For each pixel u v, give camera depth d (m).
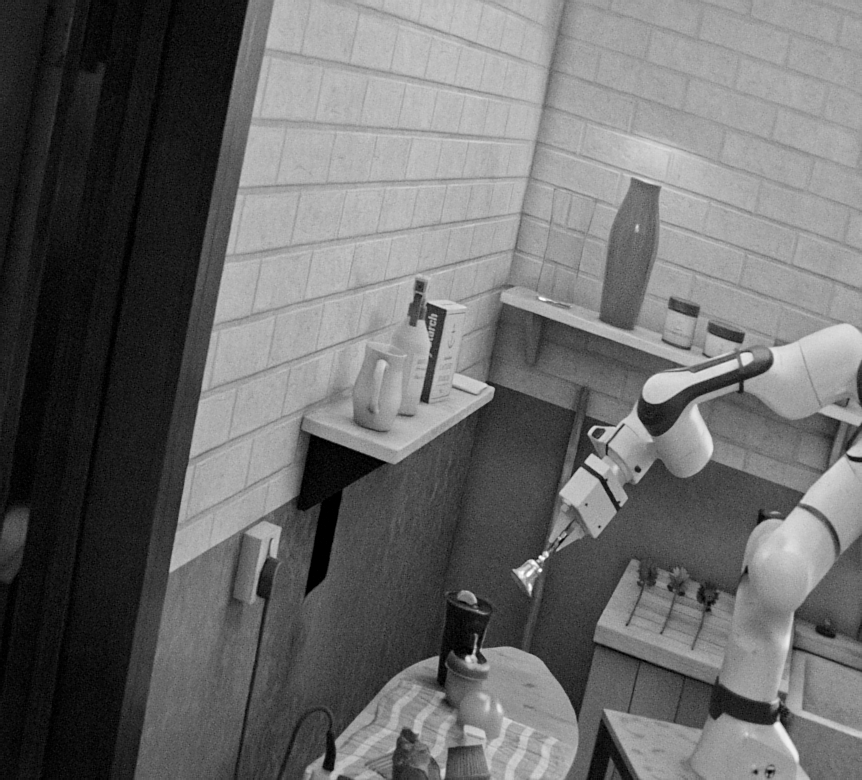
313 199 2.388
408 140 2.828
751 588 2.880
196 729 2.415
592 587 4.058
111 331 2.002
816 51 3.798
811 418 3.879
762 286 3.883
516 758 2.761
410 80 2.751
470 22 3.067
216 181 1.966
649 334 3.887
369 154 2.616
